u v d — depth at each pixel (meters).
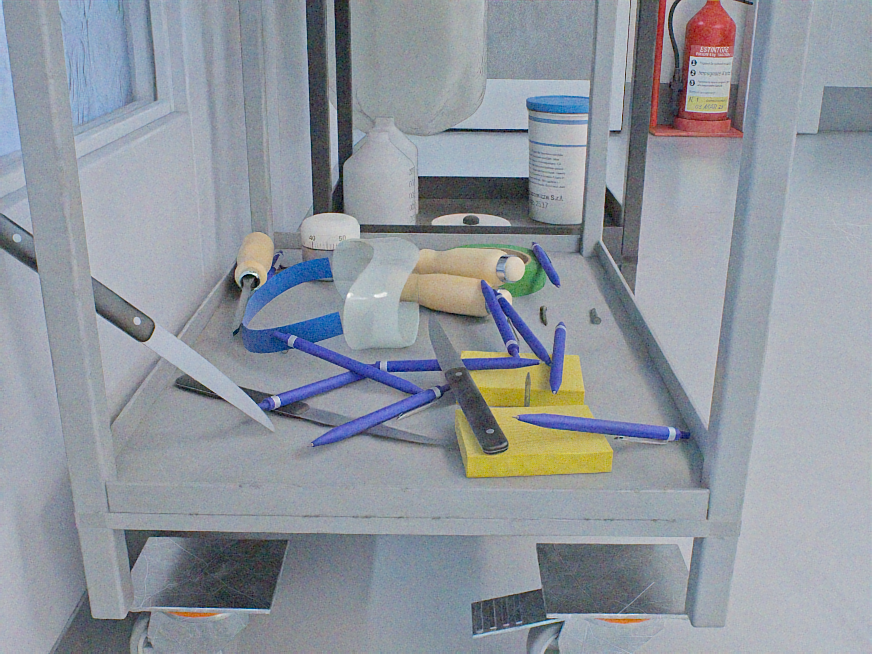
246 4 0.965
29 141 0.470
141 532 0.785
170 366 0.732
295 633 0.717
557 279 0.879
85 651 0.659
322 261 0.889
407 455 0.618
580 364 0.765
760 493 0.919
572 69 2.967
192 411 0.677
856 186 2.307
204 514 0.548
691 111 3.006
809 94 3.048
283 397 0.661
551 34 2.929
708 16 2.909
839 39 3.079
